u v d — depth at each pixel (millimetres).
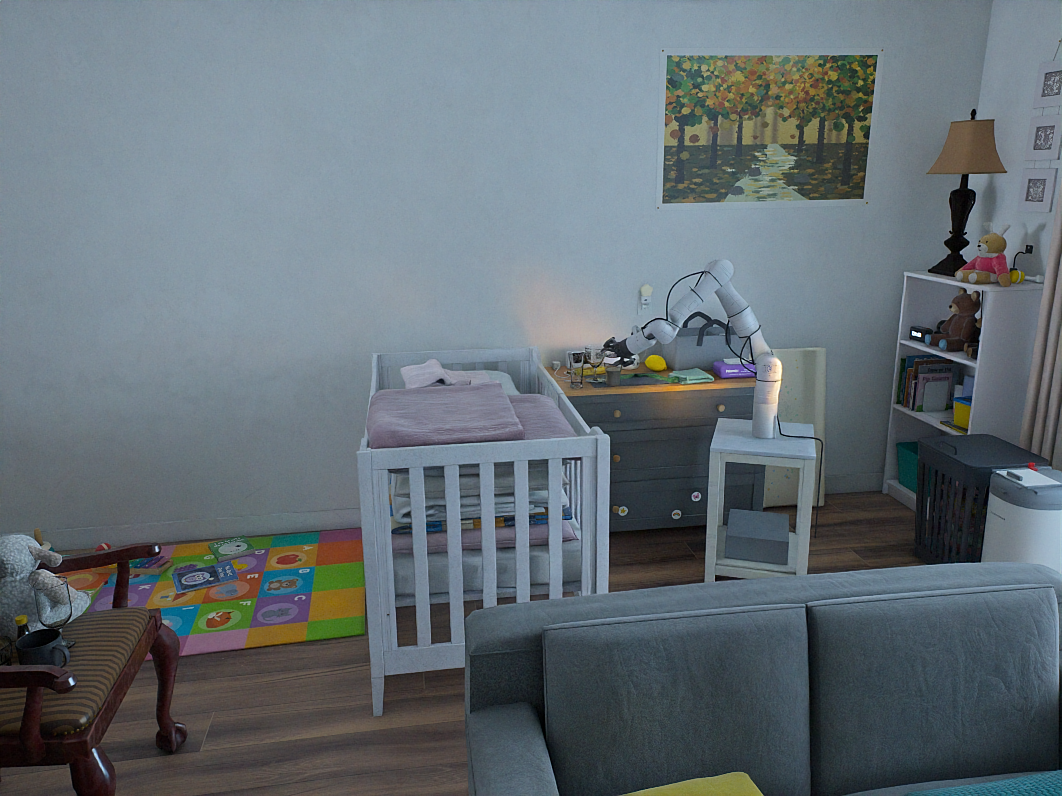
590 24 3685
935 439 3624
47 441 3779
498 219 3835
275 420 3911
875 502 4338
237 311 3761
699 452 3766
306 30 3519
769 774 1758
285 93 3567
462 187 3774
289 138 3613
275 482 3986
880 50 3907
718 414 3733
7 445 3758
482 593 2683
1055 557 3097
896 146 4039
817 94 3913
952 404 4213
